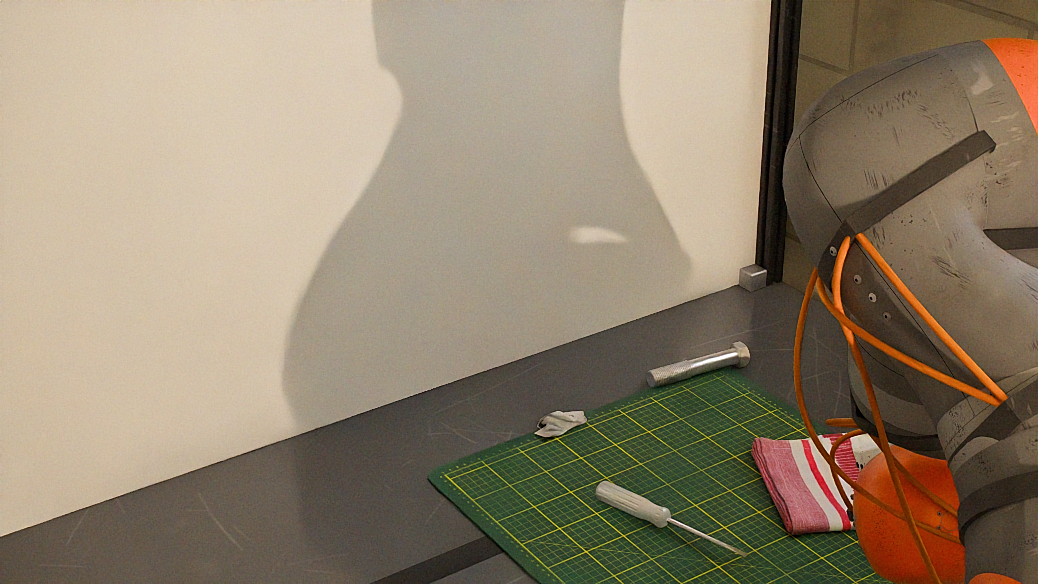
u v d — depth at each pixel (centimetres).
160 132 161.5
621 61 192.5
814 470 176.2
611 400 192.7
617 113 195.4
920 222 94.8
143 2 155.0
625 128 197.1
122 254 164.5
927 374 92.1
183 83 160.8
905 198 95.2
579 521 169.6
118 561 165.1
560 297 202.1
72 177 158.0
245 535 168.9
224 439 181.0
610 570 161.8
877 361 112.1
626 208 202.5
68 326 164.2
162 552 166.4
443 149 182.5
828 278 99.7
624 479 176.7
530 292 198.8
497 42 180.9
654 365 200.2
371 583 161.1
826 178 98.0
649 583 159.8
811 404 191.1
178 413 176.1
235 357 177.5
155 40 157.3
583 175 196.2
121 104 157.9
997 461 89.3
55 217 158.6
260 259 174.3
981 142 95.6
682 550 164.7
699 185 208.4
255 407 181.7
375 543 167.2
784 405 190.4
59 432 168.5
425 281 188.6
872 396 103.8
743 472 177.5
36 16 149.6
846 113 98.9
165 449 177.0
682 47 197.2
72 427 169.1
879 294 95.8
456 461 180.5
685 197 207.8
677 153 203.8
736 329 208.5
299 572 162.9
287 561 164.6
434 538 167.8
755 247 219.3
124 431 173.0
